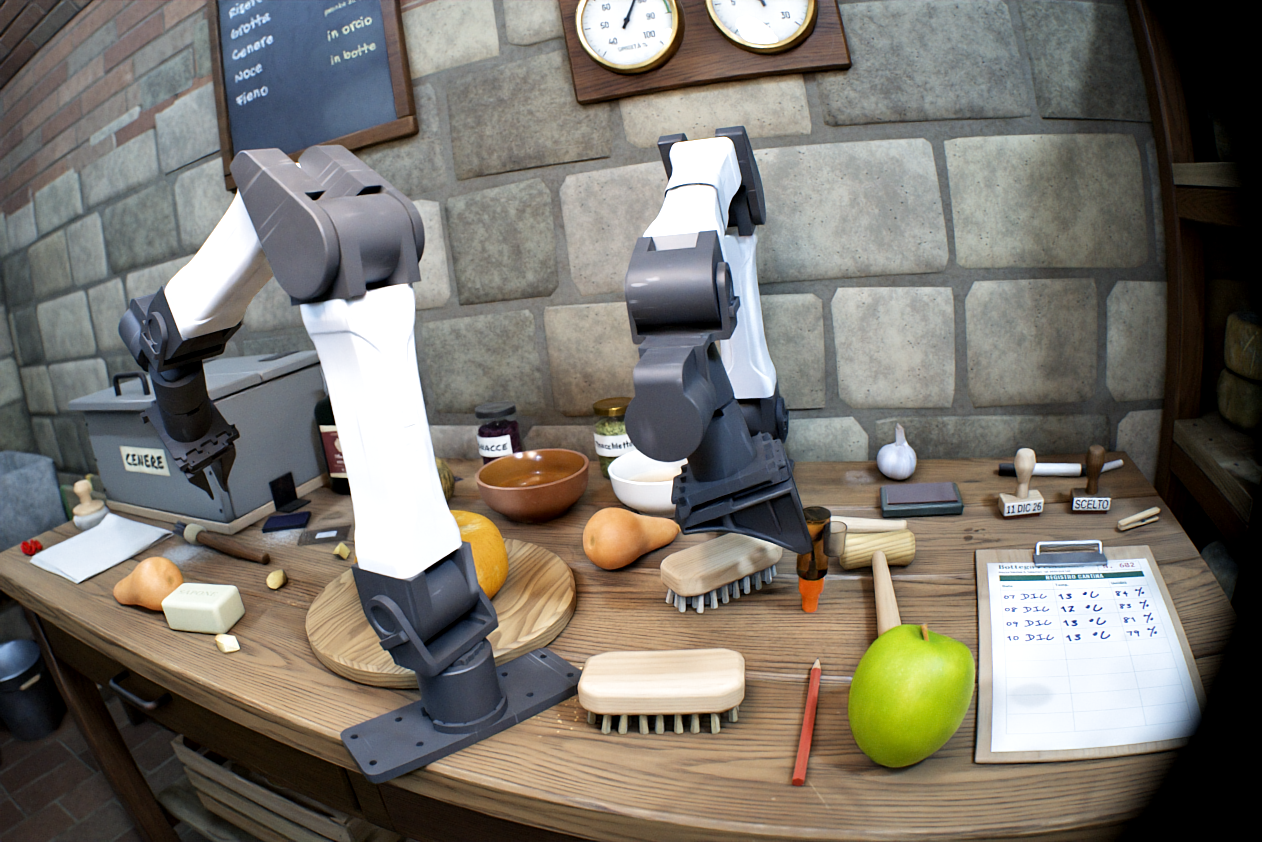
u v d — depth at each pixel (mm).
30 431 2166
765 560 641
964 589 545
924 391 844
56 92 1644
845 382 899
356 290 441
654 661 501
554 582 700
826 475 885
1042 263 715
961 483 757
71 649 943
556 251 1064
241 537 1001
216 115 1308
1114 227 640
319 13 1140
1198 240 527
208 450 732
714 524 568
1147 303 633
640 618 647
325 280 432
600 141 981
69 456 2047
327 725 543
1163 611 371
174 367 637
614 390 1072
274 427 1102
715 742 453
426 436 497
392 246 467
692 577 622
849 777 377
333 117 1182
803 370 925
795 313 911
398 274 482
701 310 514
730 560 633
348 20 1116
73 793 1454
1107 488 577
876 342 864
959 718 340
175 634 719
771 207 890
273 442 1098
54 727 1751
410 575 482
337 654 615
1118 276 655
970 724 379
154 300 605
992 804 299
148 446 1070
